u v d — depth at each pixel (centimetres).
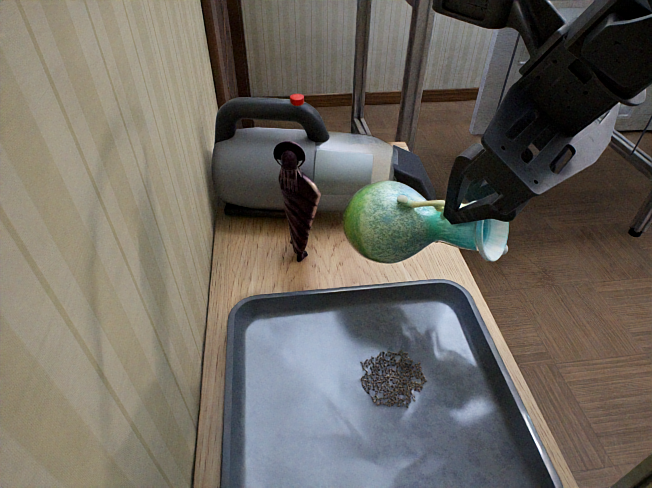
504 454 36.4
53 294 16.5
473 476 35.1
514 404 37.6
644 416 98.5
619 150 144.3
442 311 47.2
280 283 50.4
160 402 28.6
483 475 35.2
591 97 24.2
